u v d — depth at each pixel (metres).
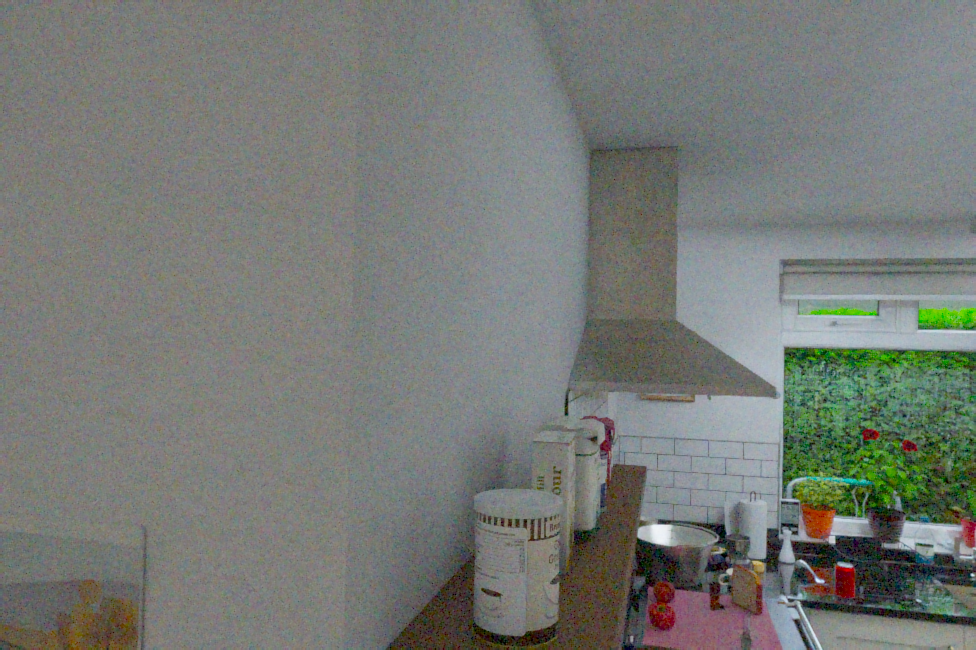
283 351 0.537
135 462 0.568
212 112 0.557
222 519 0.547
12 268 0.602
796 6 1.148
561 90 1.491
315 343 0.531
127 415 0.571
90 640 0.569
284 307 0.538
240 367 0.546
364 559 0.553
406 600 0.645
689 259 3.312
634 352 1.791
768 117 1.710
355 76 0.527
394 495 0.612
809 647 2.179
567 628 0.645
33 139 0.600
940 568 2.984
